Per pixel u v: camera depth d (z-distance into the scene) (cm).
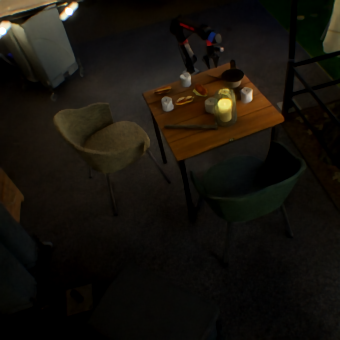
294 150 293.1
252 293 224.8
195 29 242.7
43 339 227.4
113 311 188.5
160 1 504.9
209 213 267.6
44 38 352.6
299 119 312.2
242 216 202.4
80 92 394.4
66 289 246.9
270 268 233.2
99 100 379.4
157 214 274.5
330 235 241.1
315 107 319.1
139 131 272.7
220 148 307.7
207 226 260.7
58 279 252.8
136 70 404.3
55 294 245.8
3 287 201.7
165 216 272.2
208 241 252.9
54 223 284.9
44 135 357.0
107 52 439.4
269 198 190.1
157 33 449.4
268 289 224.8
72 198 298.5
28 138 358.0
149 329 179.6
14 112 390.3
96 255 260.2
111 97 379.4
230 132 214.5
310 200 260.8
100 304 192.0
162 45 429.3
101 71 414.5
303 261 232.6
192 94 243.3
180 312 182.5
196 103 236.7
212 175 234.0
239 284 229.8
